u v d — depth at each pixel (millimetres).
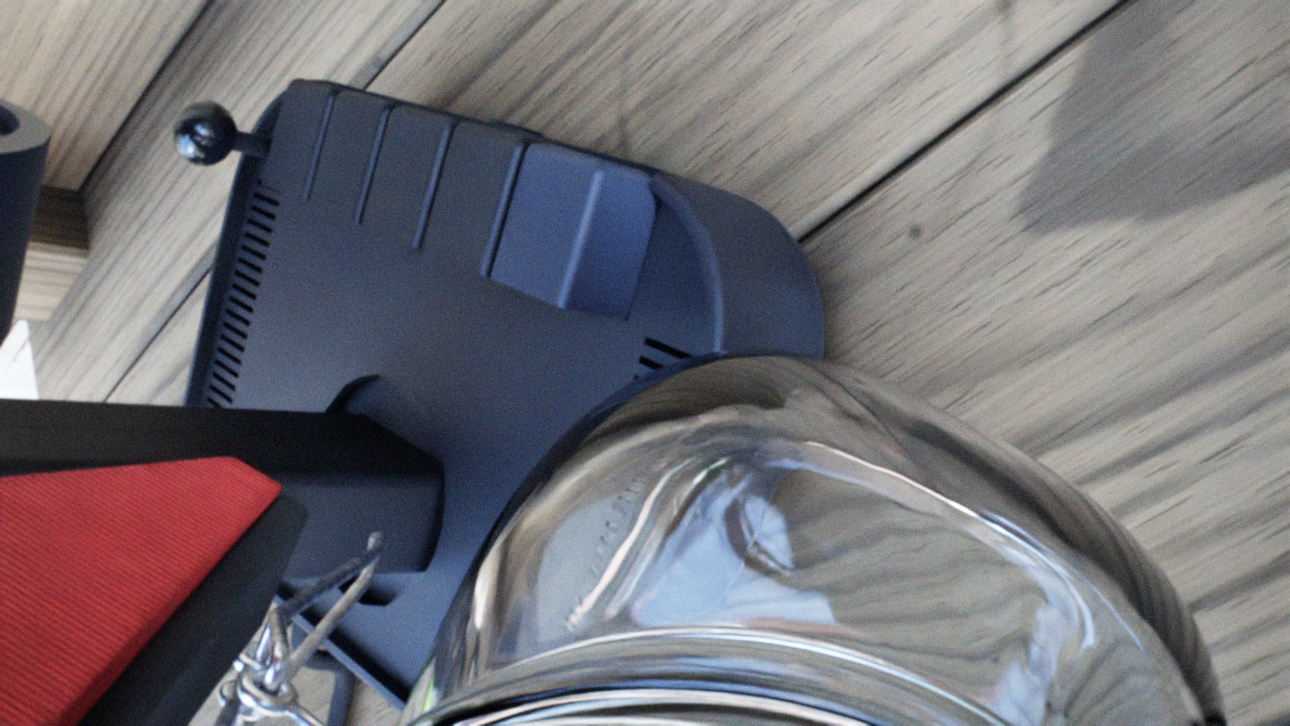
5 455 158
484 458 212
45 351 429
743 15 227
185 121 233
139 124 389
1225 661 163
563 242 181
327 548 206
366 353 236
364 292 238
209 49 360
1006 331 189
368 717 287
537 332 206
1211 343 167
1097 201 180
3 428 168
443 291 222
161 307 367
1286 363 160
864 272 206
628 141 244
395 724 280
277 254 260
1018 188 188
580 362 199
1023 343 187
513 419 208
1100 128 180
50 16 335
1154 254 173
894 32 205
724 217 187
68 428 178
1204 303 168
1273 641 158
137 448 180
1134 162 176
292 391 252
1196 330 169
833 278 210
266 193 265
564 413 200
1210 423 167
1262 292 163
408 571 223
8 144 104
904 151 204
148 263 376
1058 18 186
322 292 248
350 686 284
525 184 187
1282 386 160
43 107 368
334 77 313
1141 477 173
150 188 379
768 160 221
